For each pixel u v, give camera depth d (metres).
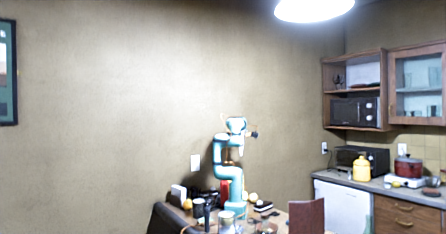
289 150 2.543
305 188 2.666
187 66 1.968
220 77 2.124
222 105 2.133
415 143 2.474
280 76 2.483
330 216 2.528
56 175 1.515
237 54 2.215
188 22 1.973
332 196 2.508
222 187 1.753
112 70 1.683
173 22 1.909
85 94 1.599
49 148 1.497
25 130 1.438
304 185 2.658
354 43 2.949
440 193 1.952
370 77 2.795
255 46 2.321
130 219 1.738
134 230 1.751
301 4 1.229
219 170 1.614
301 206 1.288
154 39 1.832
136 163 1.762
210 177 2.069
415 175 2.180
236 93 2.208
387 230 2.142
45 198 1.486
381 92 2.320
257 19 2.335
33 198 1.456
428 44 2.101
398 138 2.592
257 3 2.336
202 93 2.035
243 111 2.246
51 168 1.502
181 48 1.942
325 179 2.563
